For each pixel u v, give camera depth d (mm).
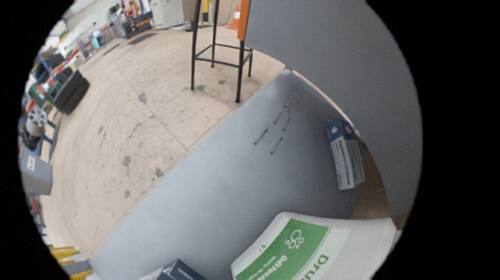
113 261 107
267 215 212
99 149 459
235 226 202
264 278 72
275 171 253
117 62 957
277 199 226
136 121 541
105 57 1283
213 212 214
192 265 155
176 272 113
